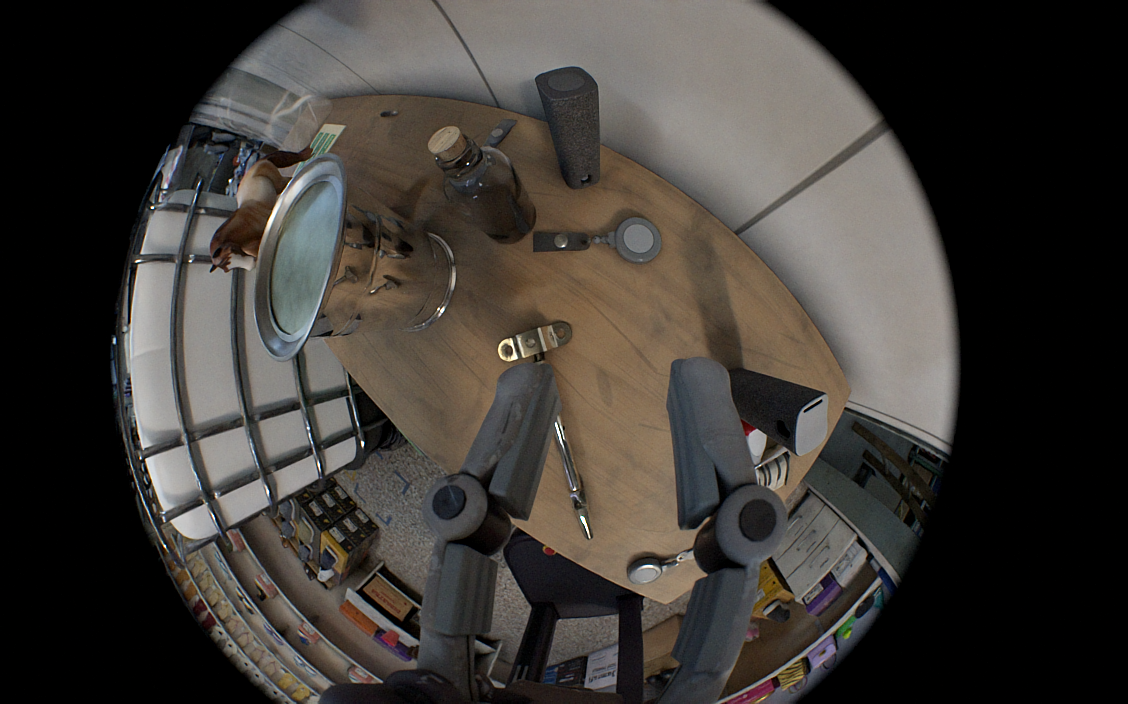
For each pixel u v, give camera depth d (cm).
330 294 8.8
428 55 11.2
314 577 103.9
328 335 11.0
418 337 20.4
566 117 9.0
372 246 10.2
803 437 7.1
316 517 102.1
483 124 17.2
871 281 5.7
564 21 5.6
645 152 14.9
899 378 5.4
